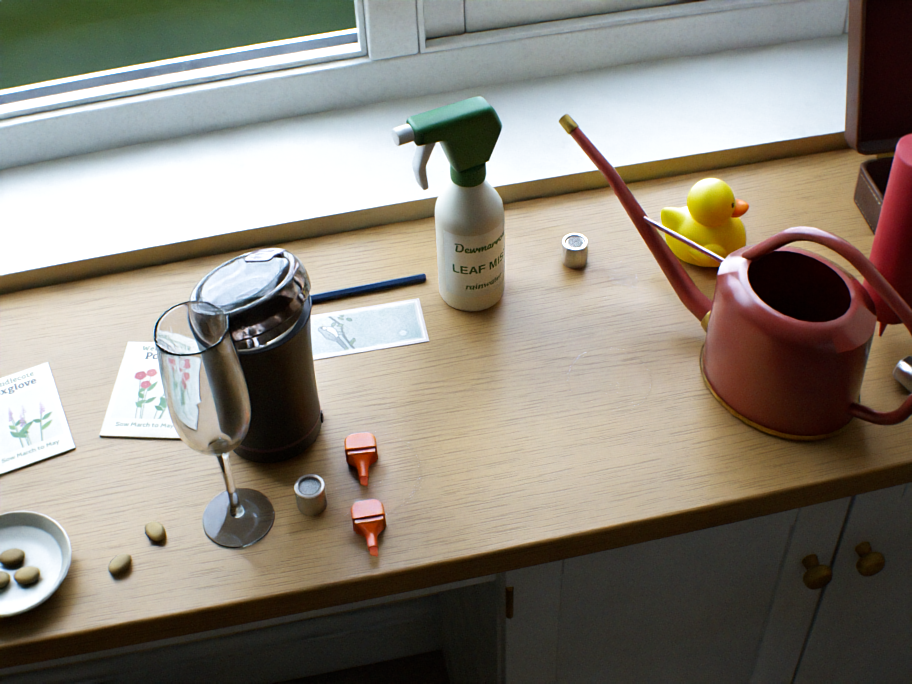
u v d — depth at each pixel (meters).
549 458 1.076
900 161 1.003
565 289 1.209
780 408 1.055
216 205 1.278
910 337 1.152
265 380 1.000
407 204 1.273
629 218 1.272
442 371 1.145
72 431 1.114
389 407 1.120
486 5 1.344
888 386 1.114
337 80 1.350
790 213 1.270
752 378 1.053
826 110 1.349
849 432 1.081
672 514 1.035
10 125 1.300
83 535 1.039
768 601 1.223
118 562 1.011
